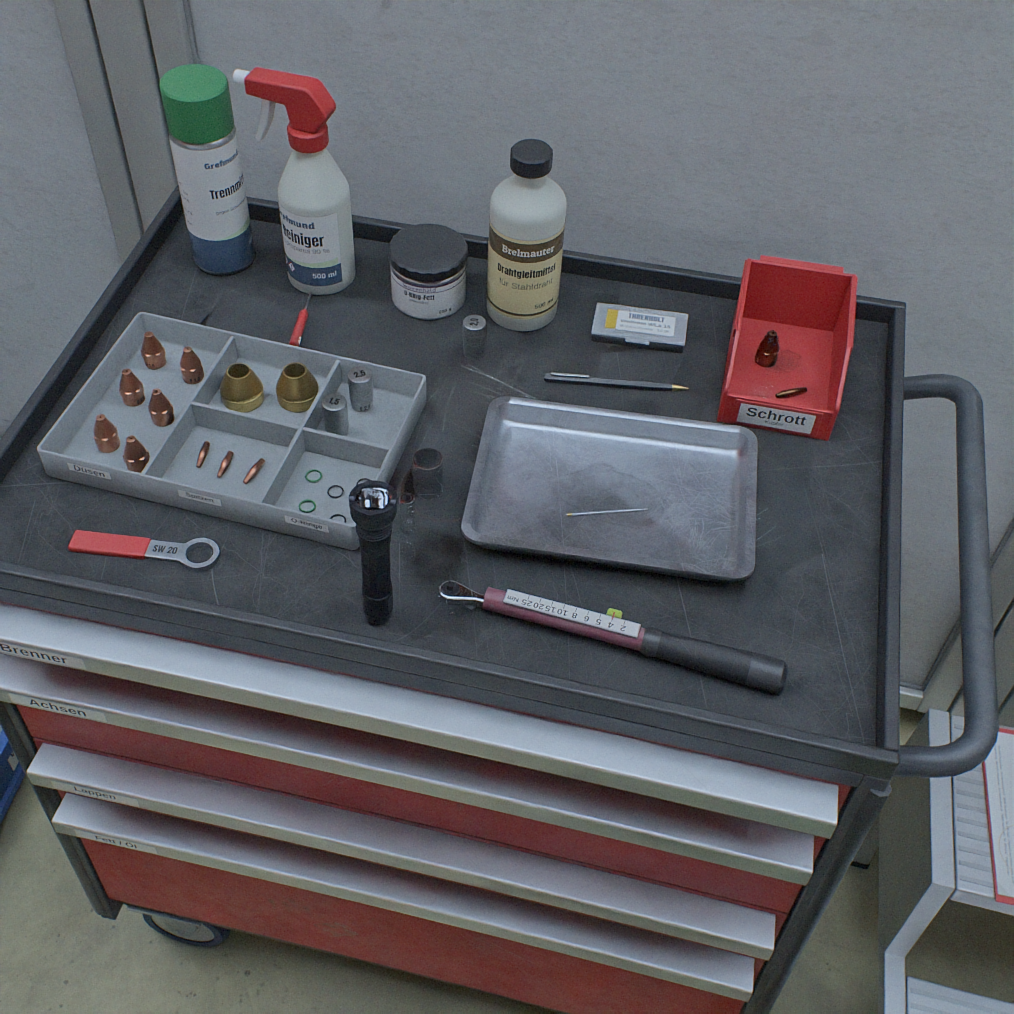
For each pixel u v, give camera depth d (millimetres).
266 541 1072
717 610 1033
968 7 1153
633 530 1084
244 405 1164
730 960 1224
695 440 1150
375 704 999
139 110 1431
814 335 1260
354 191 1464
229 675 1015
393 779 1059
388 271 1322
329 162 1204
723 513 1099
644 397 1202
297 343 1230
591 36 1254
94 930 1738
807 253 1381
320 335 1252
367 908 1371
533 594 1040
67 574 1018
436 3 1267
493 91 1324
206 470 1122
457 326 1266
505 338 1255
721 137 1302
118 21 1352
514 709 990
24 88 1471
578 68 1282
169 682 1024
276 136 1433
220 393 1168
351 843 1182
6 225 1642
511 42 1278
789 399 1198
